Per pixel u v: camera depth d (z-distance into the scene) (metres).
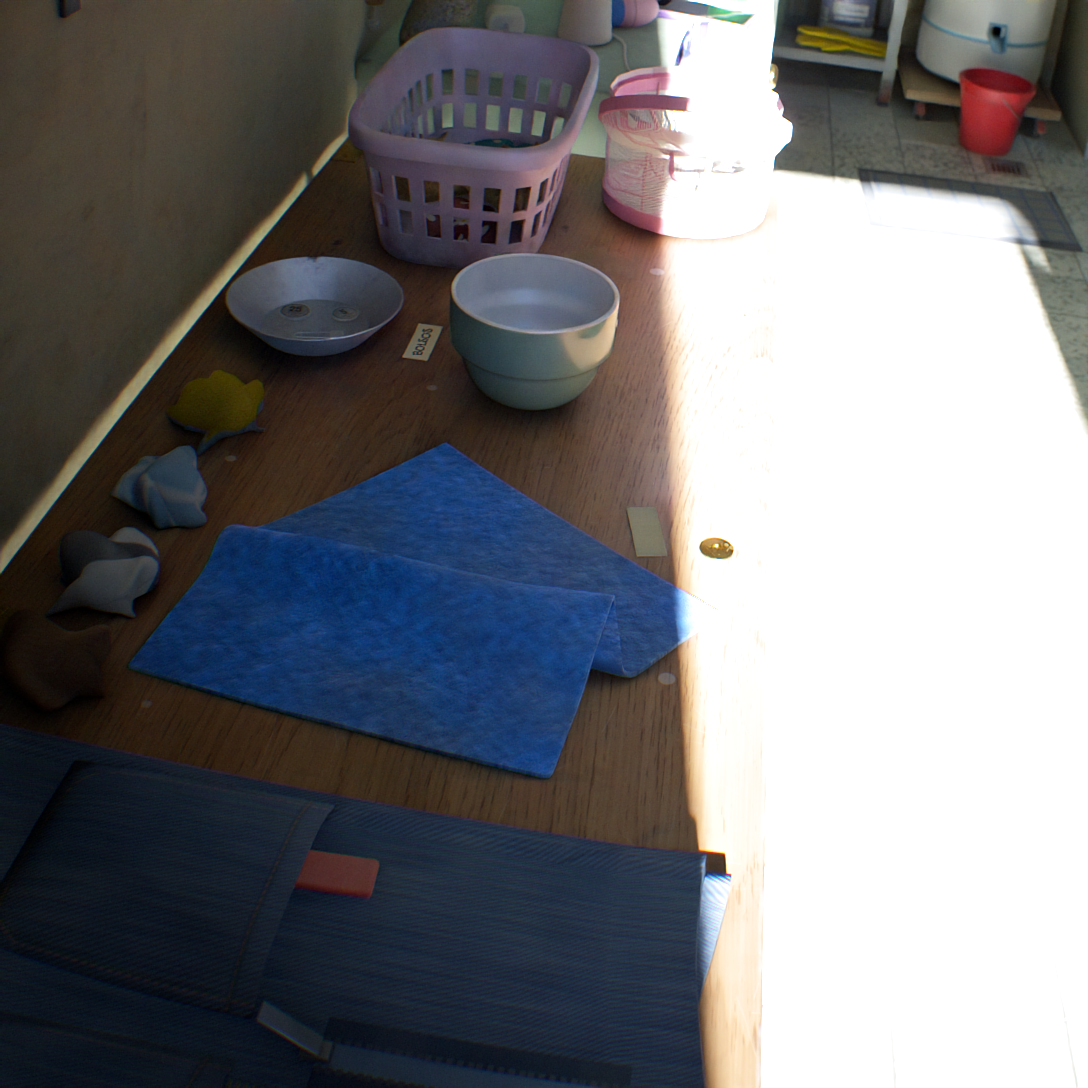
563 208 1.265
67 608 0.677
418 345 1.000
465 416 0.928
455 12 1.403
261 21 1.074
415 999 0.489
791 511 2.183
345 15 1.315
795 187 3.432
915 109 4.051
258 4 1.061
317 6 1.218
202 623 0.694
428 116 1.413
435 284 1.092
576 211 1.264
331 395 0.922
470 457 0.885
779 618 1.938
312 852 0.538
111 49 0.801
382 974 0.496
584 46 1.312
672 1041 0.492
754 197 1.349
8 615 0.667
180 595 0.714
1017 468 2.402
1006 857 1.584
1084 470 2.428
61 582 0.701
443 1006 0.488
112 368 0.865
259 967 0.476
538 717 0.681
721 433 0.962
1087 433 2.548
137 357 0.907
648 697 0.713
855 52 4.109
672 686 0.724
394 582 0.735
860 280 3.002
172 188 0.937
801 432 2.403
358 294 1.036
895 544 2.144
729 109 1.043
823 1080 1.269
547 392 0.924
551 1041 0.483
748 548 0.847
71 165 0.768
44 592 0.691
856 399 2.536
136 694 0.641
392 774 0.631
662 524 0.855
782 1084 1.259
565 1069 0.471
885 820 1.614
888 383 2.608
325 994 0.481
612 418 0.957
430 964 0.505
